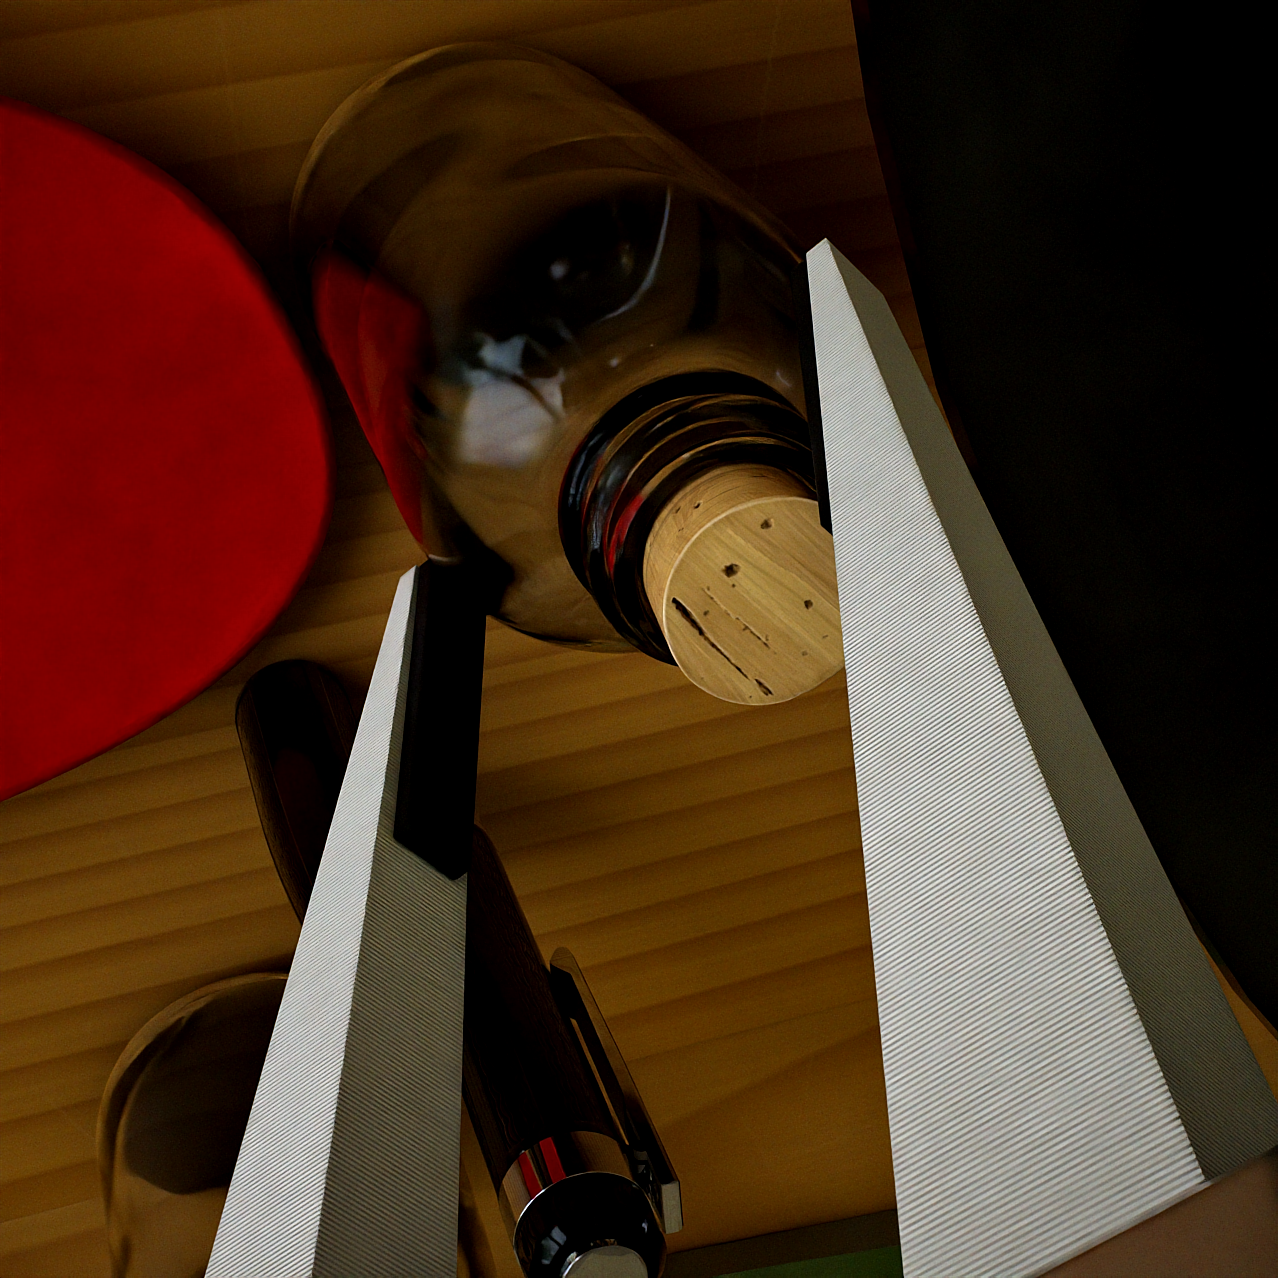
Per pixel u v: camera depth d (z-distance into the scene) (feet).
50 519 0.791
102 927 0.882
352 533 0.844
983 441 0.639
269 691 0.839
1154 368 0.643
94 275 0.760
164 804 0.868
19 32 0.746
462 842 0.559
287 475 0.806
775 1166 1.011
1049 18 0.595
